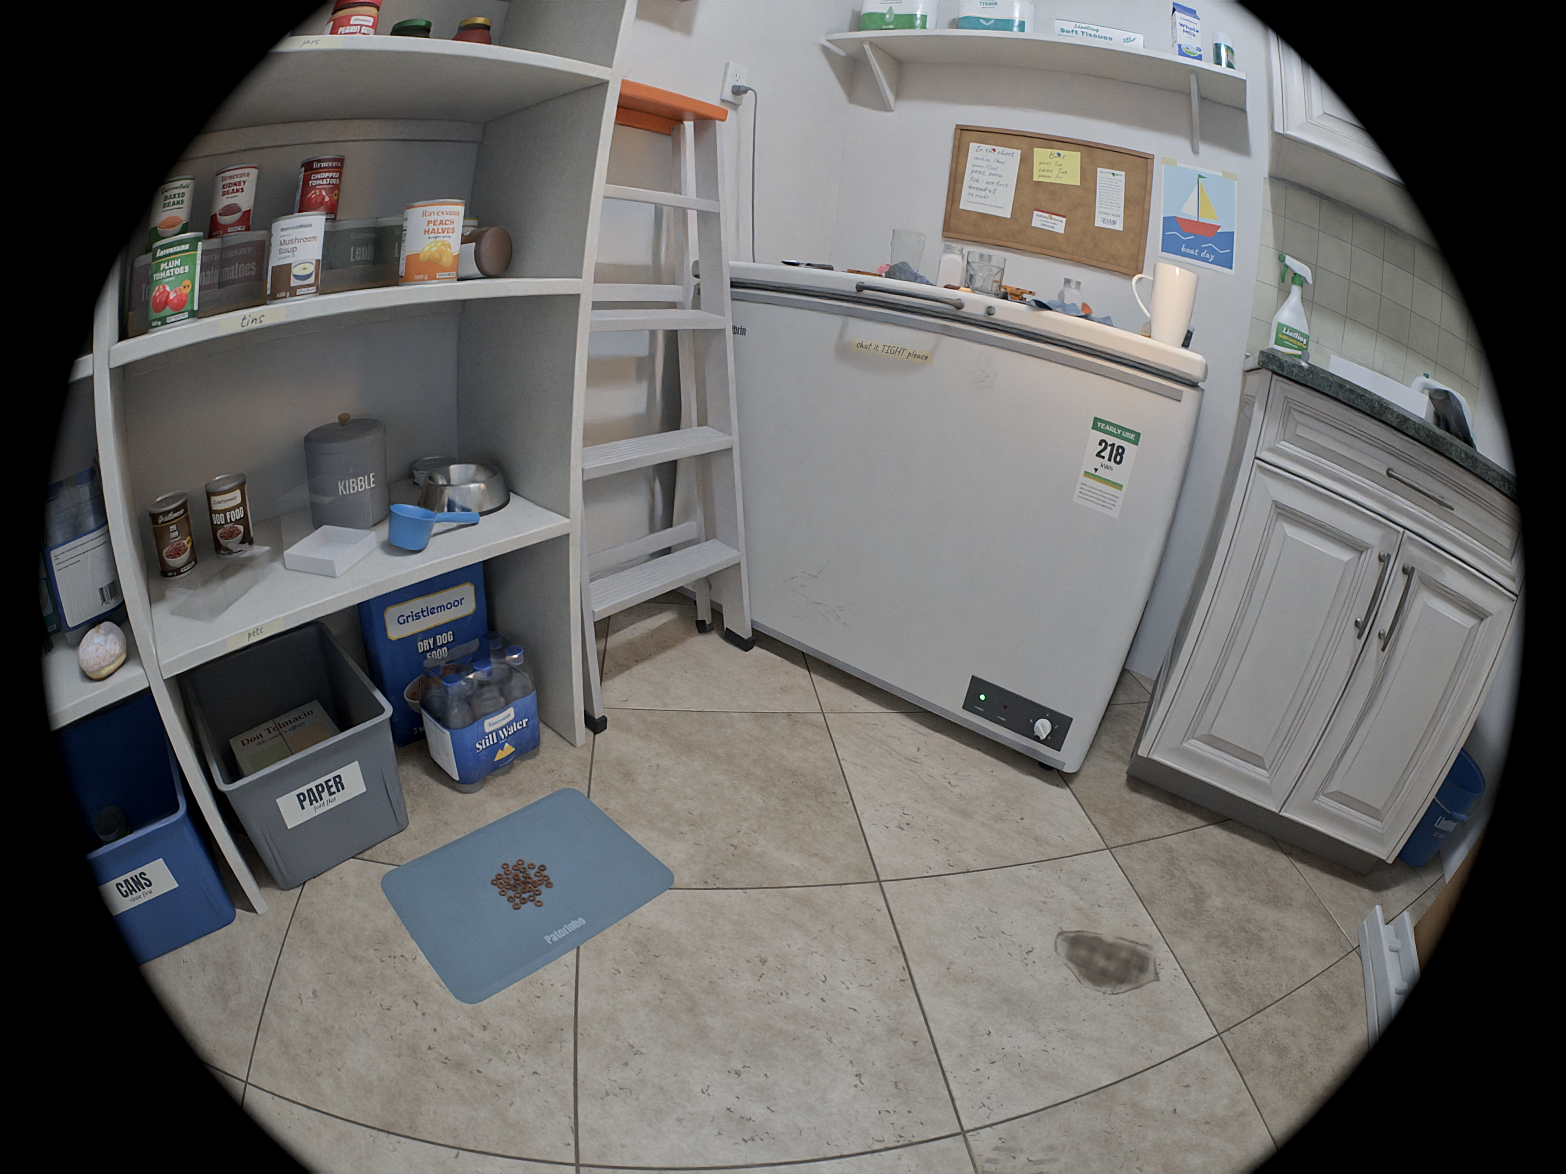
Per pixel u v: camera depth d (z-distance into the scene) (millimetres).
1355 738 892
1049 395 1040
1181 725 1123
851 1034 739
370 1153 429
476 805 1016
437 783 1040
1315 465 844
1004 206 1526
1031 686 1212
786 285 1264
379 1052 568
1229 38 882
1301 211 1035
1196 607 1096
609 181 1192
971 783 1239
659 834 1038
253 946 623
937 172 1604
